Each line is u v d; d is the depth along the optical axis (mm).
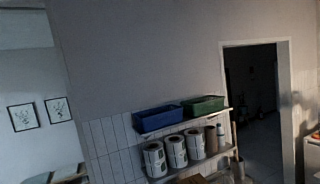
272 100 4945
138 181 1117
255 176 2391
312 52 1923
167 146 1050
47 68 2530
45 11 902
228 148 1199
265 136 3547
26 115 2453
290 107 1834
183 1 1161
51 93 2576
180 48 1178
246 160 2801
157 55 1108
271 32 1587
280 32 1645
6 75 2333
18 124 2421
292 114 1835
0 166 2379
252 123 4363
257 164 2654
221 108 1165
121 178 1065
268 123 4210
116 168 1047
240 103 4057
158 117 937
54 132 2631
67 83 884
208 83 1309
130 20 1016
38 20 1487
